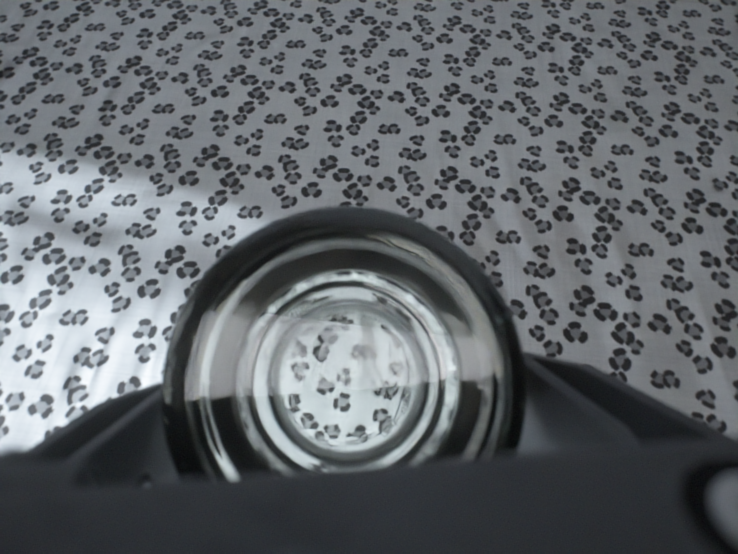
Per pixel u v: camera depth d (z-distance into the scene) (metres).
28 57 0.419
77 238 0.333
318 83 0.410
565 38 0.444
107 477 0.066
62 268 0.322
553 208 0.353
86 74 0.410
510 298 0.317
